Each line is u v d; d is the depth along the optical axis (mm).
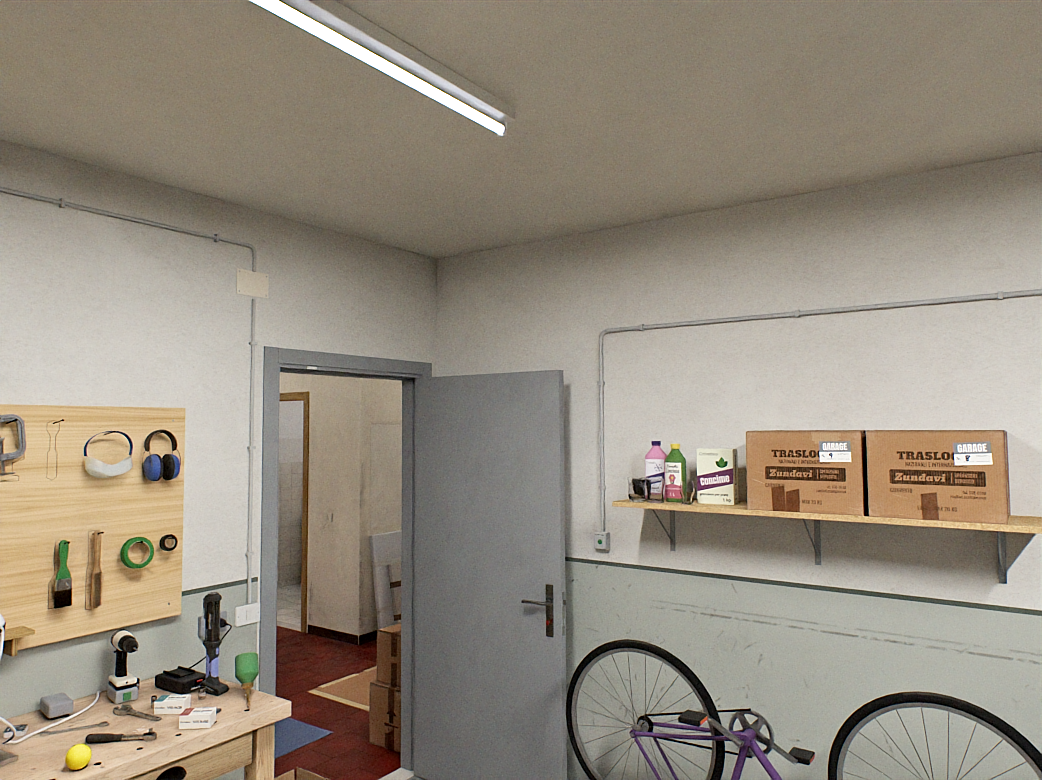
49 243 2580
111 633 2700
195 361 3010
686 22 1776
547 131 2426
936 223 2798
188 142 2505
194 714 2333
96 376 2692
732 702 3159
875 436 2595
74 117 2300
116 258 2767
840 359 2972
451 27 1794
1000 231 2679
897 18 1763
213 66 1981
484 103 2127
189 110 2254
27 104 2207
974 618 2672
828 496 2681
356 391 6472
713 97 2182
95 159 2658
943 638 2724
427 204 3212
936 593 2744
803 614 3009
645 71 2020
